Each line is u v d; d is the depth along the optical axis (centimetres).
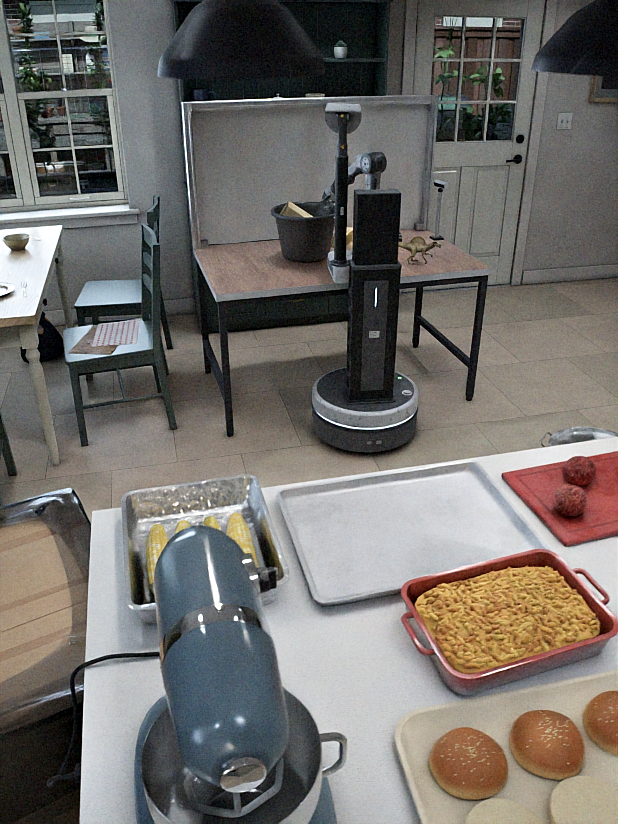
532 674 105.7
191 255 464.3
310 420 357.6
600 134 497.2
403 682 106.0
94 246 452.6
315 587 123.8
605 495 145.5
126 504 135.6
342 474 315.1
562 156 498.7
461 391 385.0
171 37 404.6
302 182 372.5
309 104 349.4
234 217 371.2
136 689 104.8
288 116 354.9
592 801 86.2
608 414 362.1
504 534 136.5
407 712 101.3
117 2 389.2
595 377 399.9
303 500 146.6
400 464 322.0
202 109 336.6
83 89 423.6
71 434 346.0
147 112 421.5
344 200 283.9
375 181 290.2
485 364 415.1
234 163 358.3
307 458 326.7
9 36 400.0
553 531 136.2
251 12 95.8
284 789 84.0
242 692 64.4
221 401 375.6
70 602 177.0
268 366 413.3
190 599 74.4
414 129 375.5
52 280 456.6
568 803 86.2
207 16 96.4
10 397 380.4
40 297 301.7
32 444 337.7
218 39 95.0
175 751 83.1
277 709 65.2
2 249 367.0
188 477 313.3
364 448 323.8
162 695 103.9
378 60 418.3
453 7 433.0
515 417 359.7
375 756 95.0
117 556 131.5
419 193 394.3
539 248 530.6
